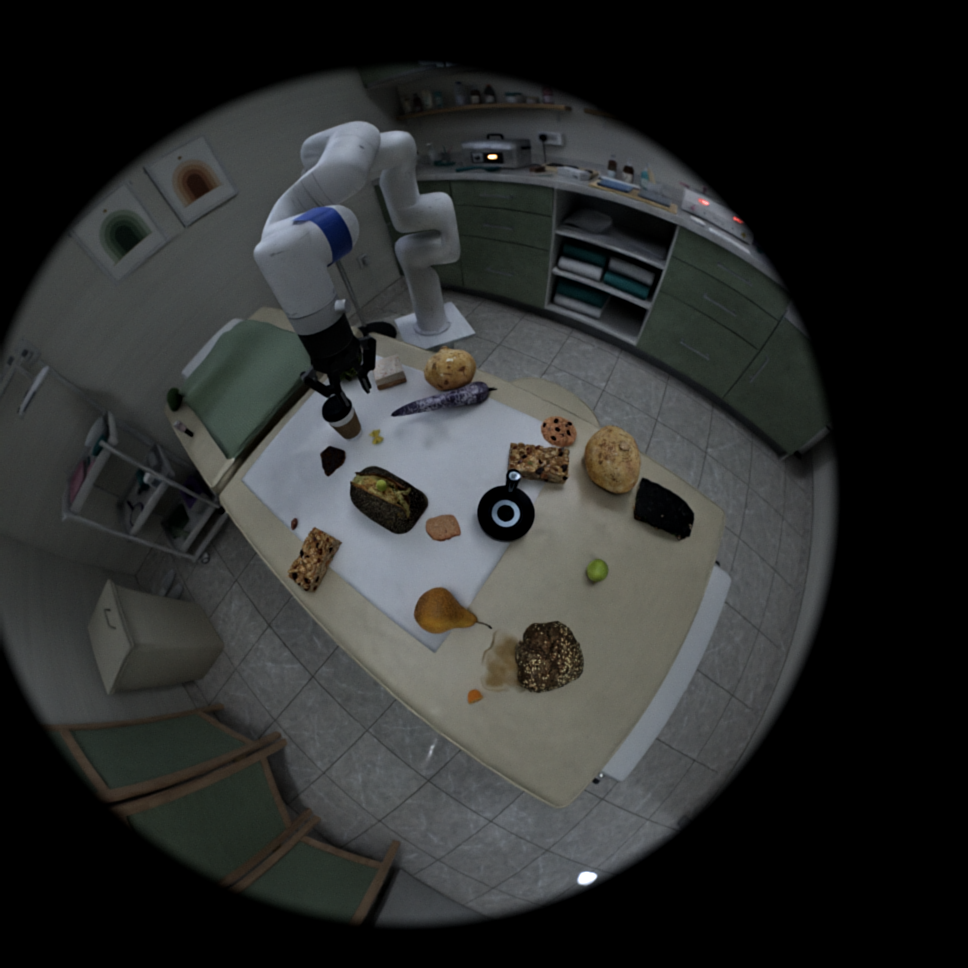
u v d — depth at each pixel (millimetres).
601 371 1346
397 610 485
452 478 556
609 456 423
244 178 795
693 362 1013
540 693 380
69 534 989
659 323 1017
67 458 867
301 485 633
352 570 531
